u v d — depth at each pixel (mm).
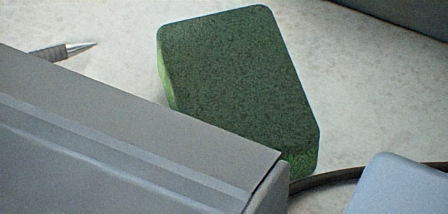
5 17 762
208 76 695
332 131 715
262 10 722
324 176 691
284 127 676
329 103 726
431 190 540
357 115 721
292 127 676
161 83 734
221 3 768
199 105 684
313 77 737
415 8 747
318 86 733
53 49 735
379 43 751
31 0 769
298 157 679
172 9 766
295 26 758
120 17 762
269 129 676
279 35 712
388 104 726
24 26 758
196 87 691
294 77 695
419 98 728
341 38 753
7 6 767
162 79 724
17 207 600
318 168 701
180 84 692
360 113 722
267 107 684
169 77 697
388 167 547
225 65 700
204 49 706
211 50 706
